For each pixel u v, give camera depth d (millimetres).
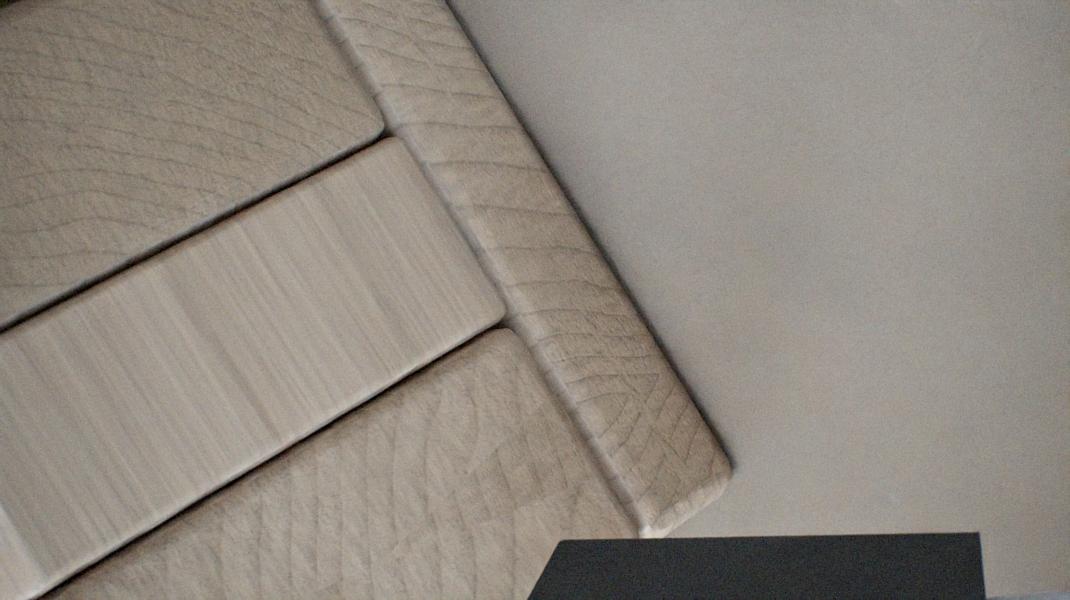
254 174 195
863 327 196
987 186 183
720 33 194
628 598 58
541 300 206
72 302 182
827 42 188
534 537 197
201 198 191
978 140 182
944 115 183
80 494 177
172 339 186
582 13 203
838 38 187
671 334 211
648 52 200
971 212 185
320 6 206
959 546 61
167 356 185
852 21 185
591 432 205
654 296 210
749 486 212
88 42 191
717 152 199
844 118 189
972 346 190
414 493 192
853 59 187
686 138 201
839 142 191
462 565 193
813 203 195
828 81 189
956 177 185
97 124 189
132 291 185
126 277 186
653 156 204
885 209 190
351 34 205
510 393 201
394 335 197
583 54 205
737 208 200
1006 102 179
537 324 205
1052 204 180
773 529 212
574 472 201
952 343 191
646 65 201
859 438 201
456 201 205
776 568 59
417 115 206
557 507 199
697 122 199
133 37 193
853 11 185
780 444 207
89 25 191
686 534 219
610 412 206
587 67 205
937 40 181
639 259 210
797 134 193
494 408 199
